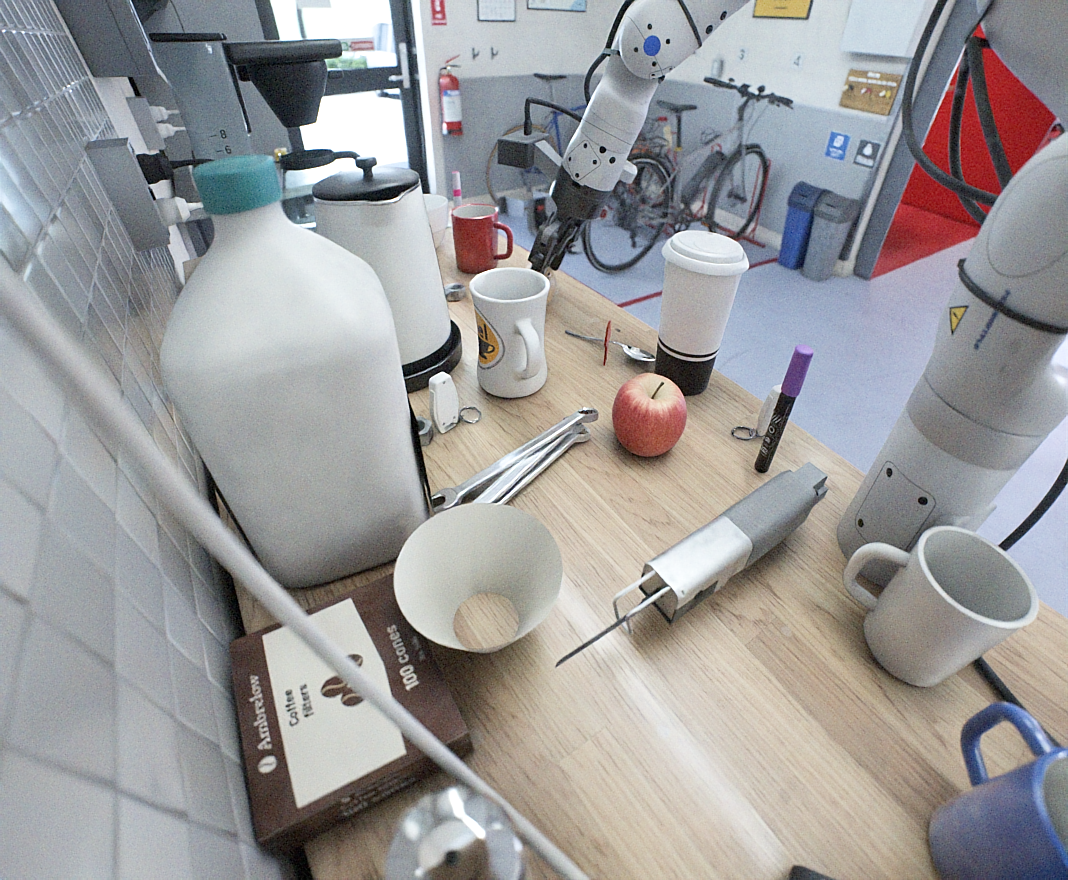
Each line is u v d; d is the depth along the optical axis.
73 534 0.196
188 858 0.178
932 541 0.337
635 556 0.430
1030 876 0.206
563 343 0.679
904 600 0.322
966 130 4.347
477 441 0.533
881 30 2.403
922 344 2.647
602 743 0.319
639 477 0.499
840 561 0.426
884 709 0.330
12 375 0.196
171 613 0.270
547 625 0.382
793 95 3.051
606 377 0.623
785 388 0.439
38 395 0.211
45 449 0.199
